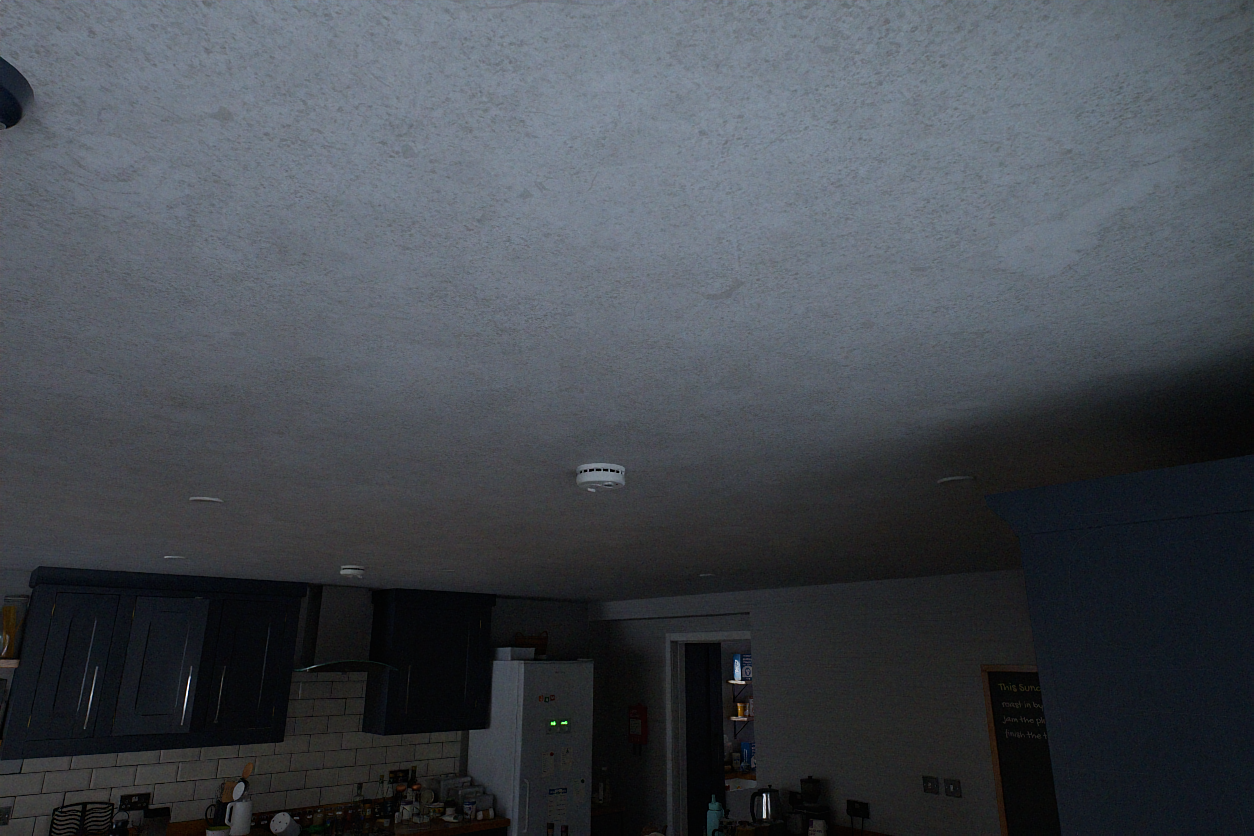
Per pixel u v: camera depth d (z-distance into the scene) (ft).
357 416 4.772
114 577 13.282
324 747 15.941
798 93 2.036
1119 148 2.253
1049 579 3.773
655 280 3.046
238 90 2.028
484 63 1.935
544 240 2.755
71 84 2.008
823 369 3.982
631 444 5.388
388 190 2.461
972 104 2.075
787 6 1.764
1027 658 12.510
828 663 15.226
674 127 2.167
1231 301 3.217
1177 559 3.397
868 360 3.861
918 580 14.162
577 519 8.316
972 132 2.186
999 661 12.825
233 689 14.140
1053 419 4.809
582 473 5.931
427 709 16.450
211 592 14.234
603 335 3.566
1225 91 2.026
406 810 15.969
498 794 16.603
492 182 2.419
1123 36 1.847
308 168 2.351
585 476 5.903
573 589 16.854
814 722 15.204
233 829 13.820
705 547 10.410
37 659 12.424
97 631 13.016
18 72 1.963
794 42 1.867
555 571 13.339
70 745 12.459
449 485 6.682
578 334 3.556
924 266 2.934
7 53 1.905
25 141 2.230
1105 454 5.632
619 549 10.615
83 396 4.413
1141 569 3.492
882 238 2.738
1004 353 3.769
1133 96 2.045
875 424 4.918
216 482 6.581
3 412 4.705
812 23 1.811
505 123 2.152
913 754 13.602
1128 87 2.012
